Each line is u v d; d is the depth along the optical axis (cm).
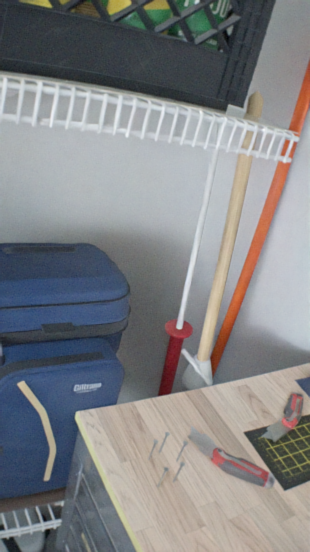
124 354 119.3
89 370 62.8
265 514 56.0
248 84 47.3
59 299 63.5
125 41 38.8
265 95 93.5
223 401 76.7
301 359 104.9
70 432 69.2
